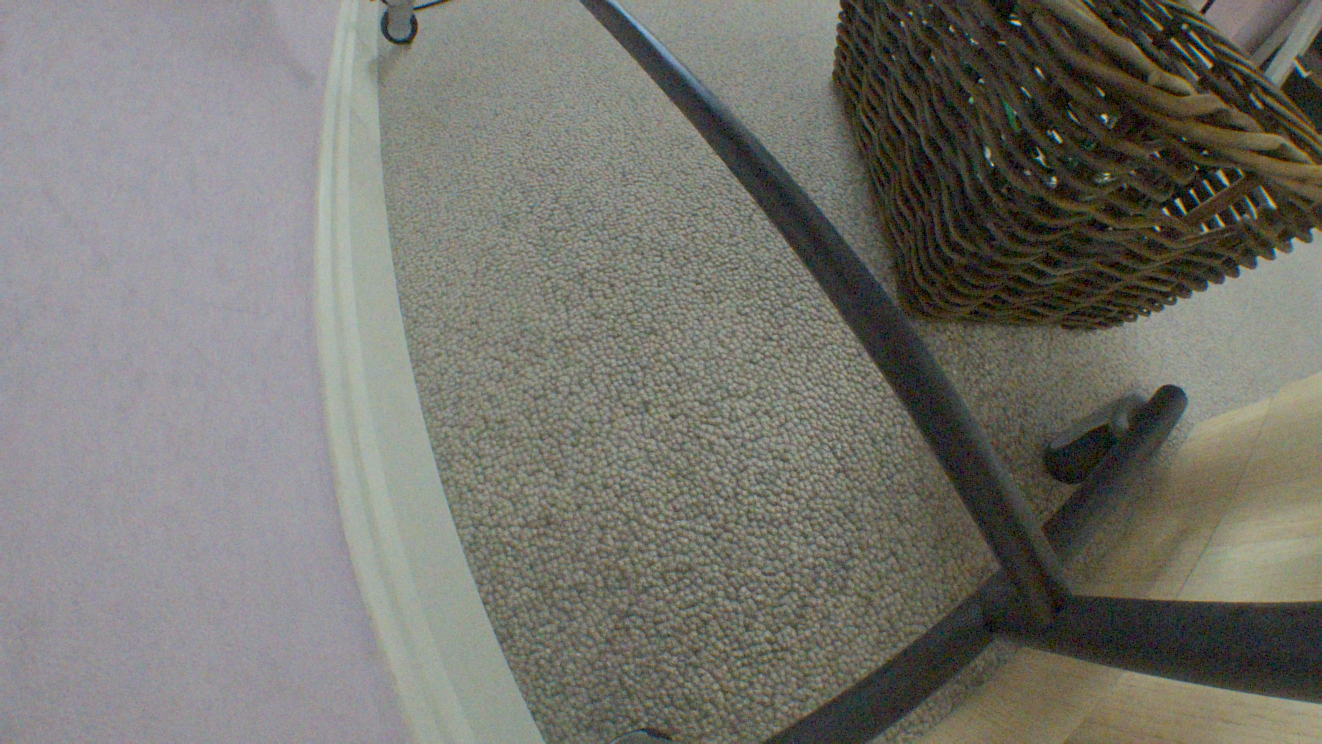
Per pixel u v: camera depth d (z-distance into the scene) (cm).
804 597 25.4
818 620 24.8
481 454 28.5
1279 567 11.6
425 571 20.4
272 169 20.9
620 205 37.5
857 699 14.9
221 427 12.2
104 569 5.8
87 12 6.7
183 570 8.3
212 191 14.8
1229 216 20.6
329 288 23.5
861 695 15.0
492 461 28.3
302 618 12.2
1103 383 31.8
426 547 21.8
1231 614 6.0
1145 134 27.5
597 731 21.8
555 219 36.8
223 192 15.7
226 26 16.9
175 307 11.3
